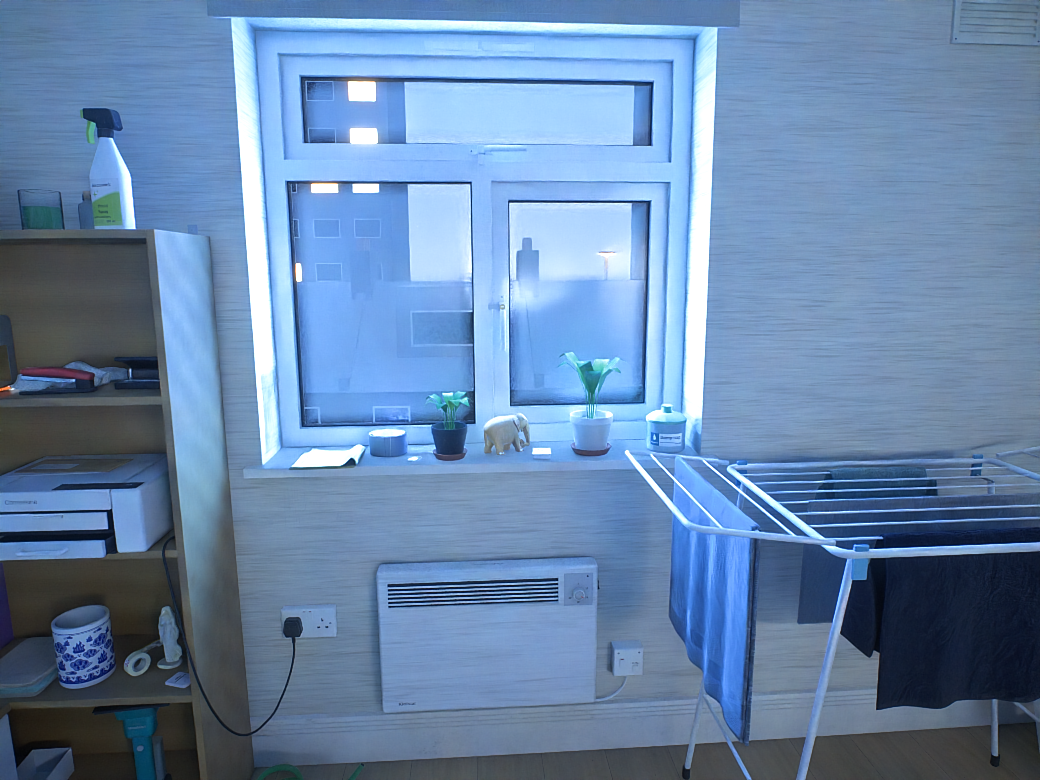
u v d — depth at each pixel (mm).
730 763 1922
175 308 1454
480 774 1886
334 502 1815
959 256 1826
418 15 1592
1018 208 1815
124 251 1637
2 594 1737
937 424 1905
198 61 1606
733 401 1849
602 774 1883
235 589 1785
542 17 1613
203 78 1613
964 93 1752
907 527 1509
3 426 1687
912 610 1277
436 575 1782
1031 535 1291
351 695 1915
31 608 1772
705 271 1801
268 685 1892
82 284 1643
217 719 1590
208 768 1582
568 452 1898
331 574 1850
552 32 1801
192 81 1613
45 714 1825
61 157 1620
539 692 1863
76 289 1644
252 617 1854
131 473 1546
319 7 1576
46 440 1700
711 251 1774
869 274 1816
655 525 1894
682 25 1640
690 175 1910
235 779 1754
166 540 1535
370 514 1828
